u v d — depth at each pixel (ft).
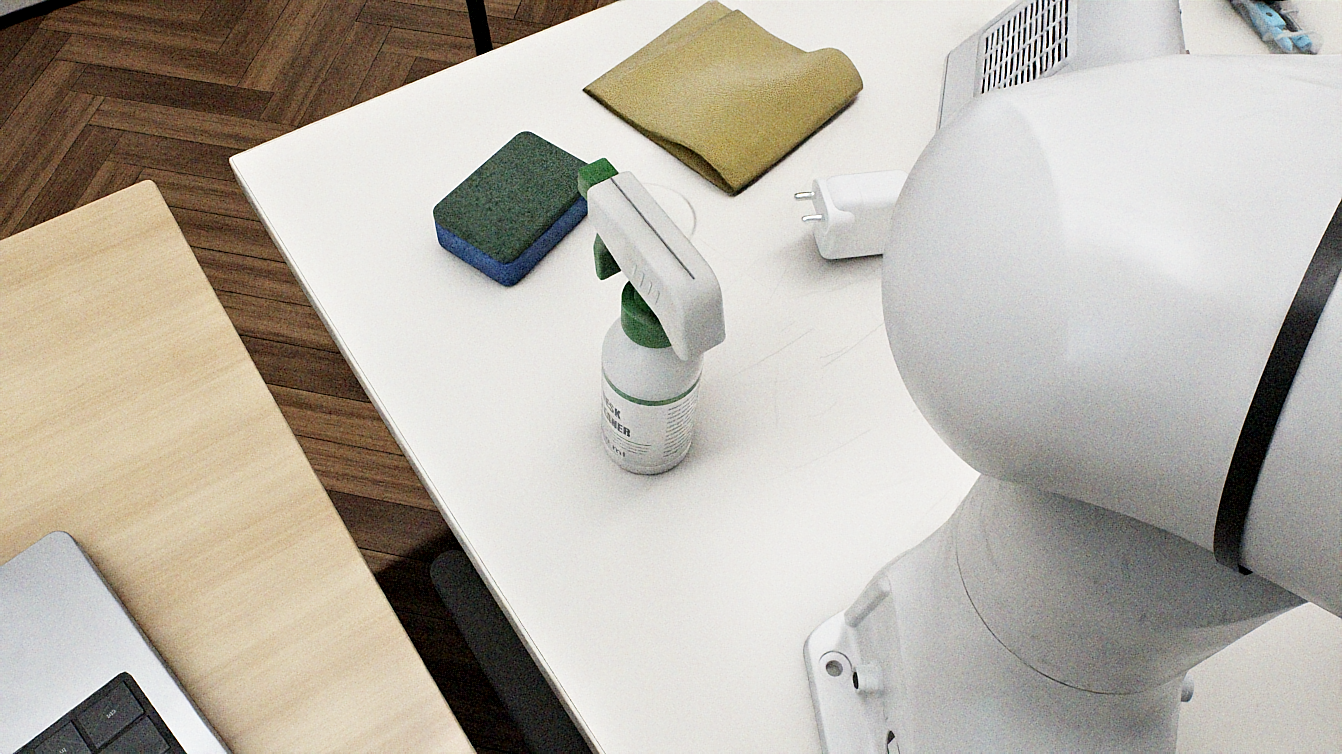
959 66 2.541
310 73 5.915
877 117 2.503
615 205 1.534
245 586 1.753
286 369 4.824
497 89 2.491
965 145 0.763
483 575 1.851
